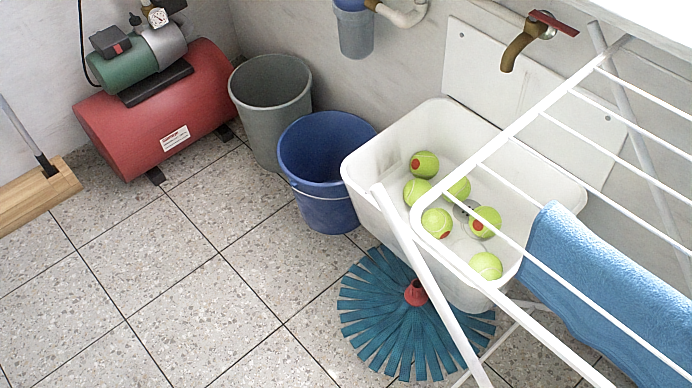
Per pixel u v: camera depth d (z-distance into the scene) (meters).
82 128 1.775
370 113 1.568
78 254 1.636
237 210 1.700
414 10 1.121
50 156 1.755
